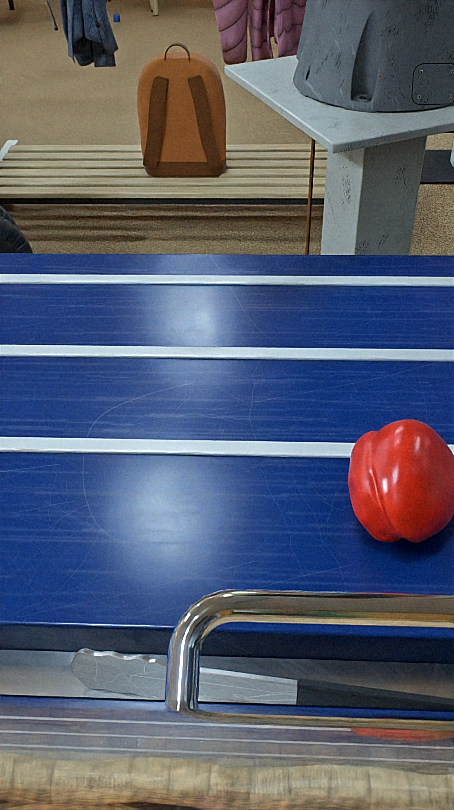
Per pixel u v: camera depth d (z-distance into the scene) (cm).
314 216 267.2
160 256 60.1
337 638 34.2
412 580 36.0
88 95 369.7
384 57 93.3
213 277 57.1
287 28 216.7
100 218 269.7
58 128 337.1
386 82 94.3
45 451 43.2
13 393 47.4
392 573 36.4
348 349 49.8
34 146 273.5
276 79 106.8
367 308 53.8
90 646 35.5
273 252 248.4
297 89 103.4
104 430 44.6
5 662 35.5
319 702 32.0
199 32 450.8
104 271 58.5
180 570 36.8
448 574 36.2
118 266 59.1
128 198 244.3
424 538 35.7
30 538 38.5
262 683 31.9
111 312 54.1
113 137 327.6
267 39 221.9
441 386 47.0
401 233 115.6
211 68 231.3
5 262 59.9
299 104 99.0
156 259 59.8
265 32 224.5
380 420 44.7
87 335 52.0
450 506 36.4
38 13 493.5
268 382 47.7
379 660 35.1
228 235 258.0
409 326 52.0
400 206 112.5
